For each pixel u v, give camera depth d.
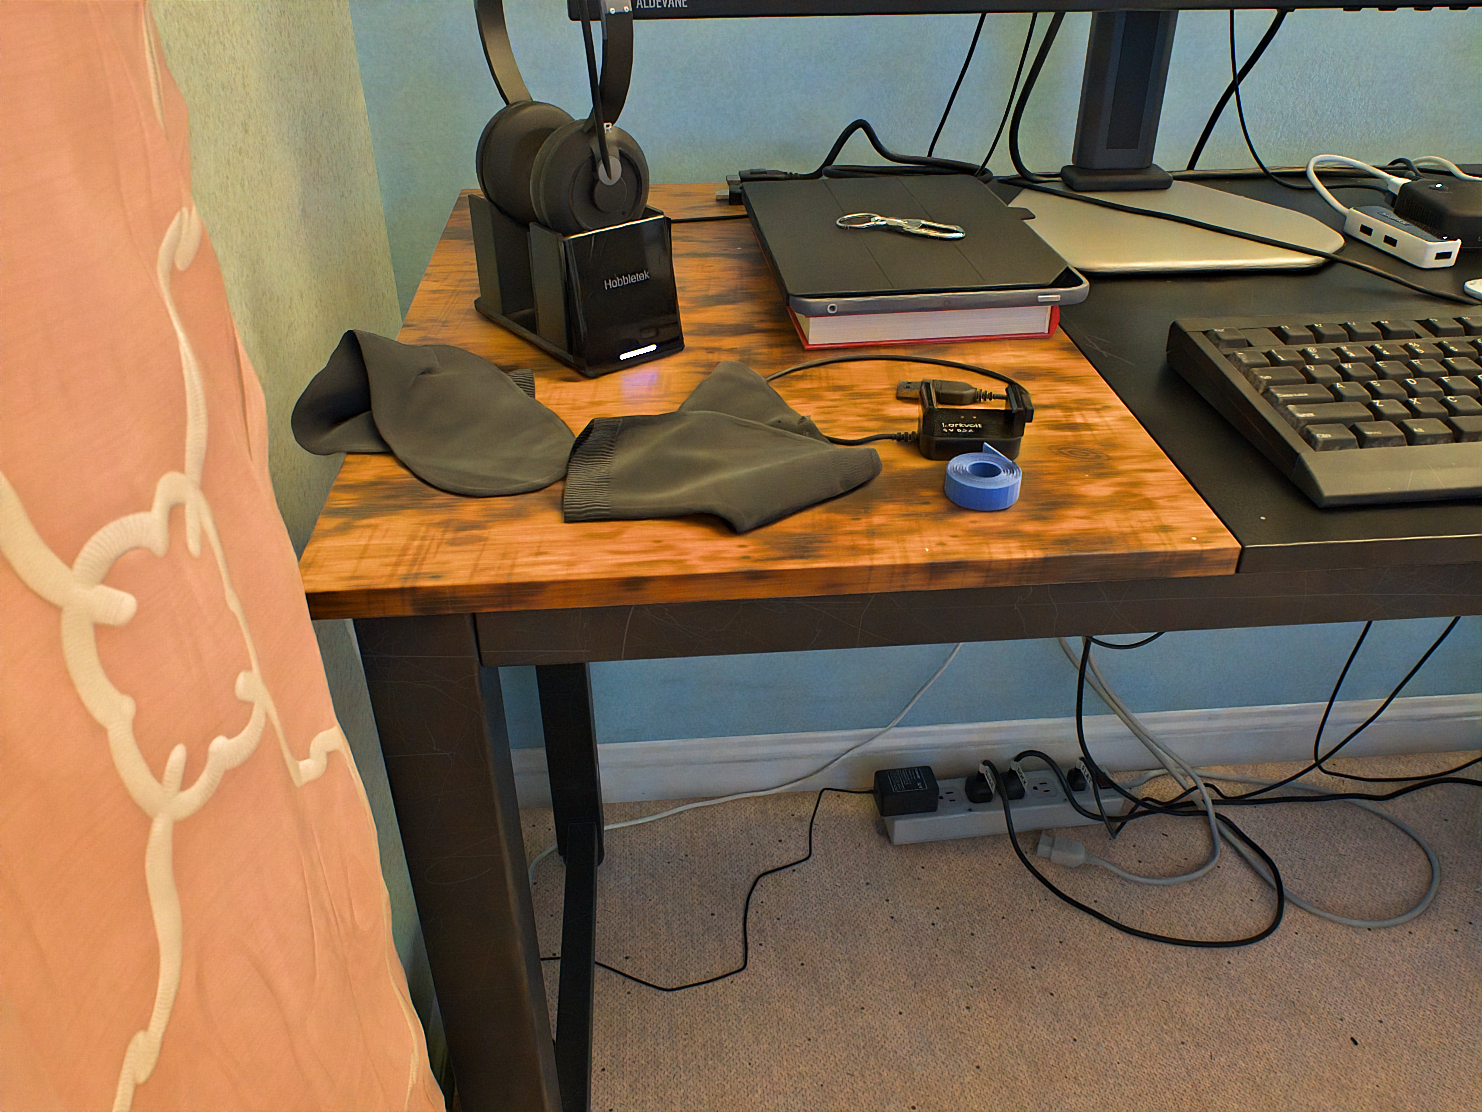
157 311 0.271
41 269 0.234
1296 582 0.537
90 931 0.273
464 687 0.524
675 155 1.046
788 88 1.023
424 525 0.523
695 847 1.373
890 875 1.337
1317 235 0.833
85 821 0.266
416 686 0.522
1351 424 0.565
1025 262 0.711
